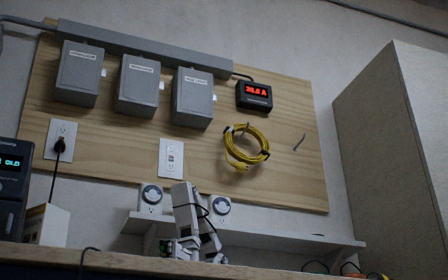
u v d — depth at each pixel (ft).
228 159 5.618
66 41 5.551
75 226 4.860
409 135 5.426
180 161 5.593
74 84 5.295
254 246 5.385
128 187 5.279
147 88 5.624
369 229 5.787
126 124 5.601
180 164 5.573
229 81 6.519
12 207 3.376
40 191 4.910
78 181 5.108
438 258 4.729
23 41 5.735
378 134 5.948
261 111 6.419
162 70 6.197
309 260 5.316
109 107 5.633
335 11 8.301
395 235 5.351
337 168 6.513
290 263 5.528
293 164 6.196
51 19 5.969
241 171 5.607
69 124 5.320
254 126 6.280
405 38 8.655
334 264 5.523
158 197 4.967
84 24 5.851
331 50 7.730
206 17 7.072
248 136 6.161
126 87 5.524
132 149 5.464
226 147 5.742
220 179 5.686
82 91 5.293
